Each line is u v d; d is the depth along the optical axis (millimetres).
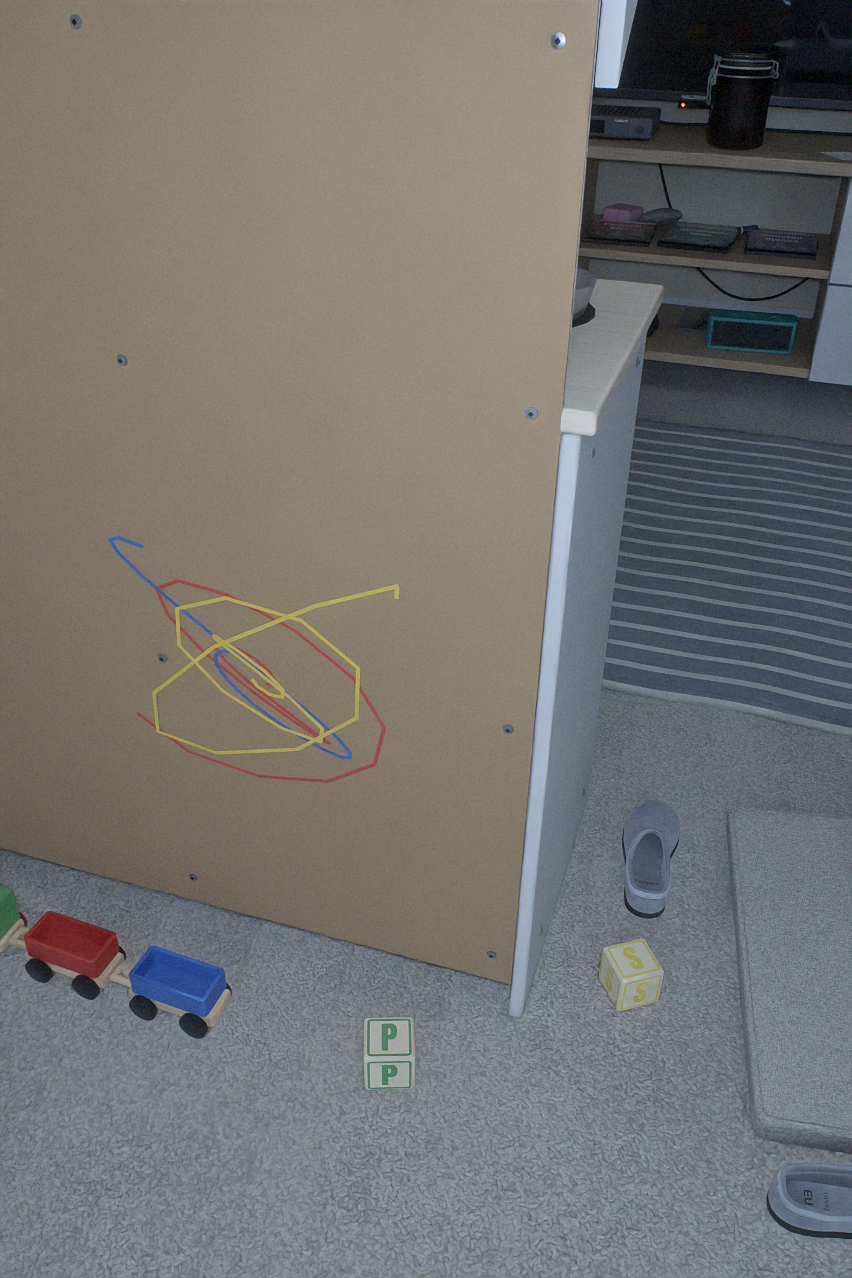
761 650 1385
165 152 614
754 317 2135
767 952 938
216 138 600
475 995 929
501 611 704
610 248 2098
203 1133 816
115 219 644
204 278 647
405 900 876
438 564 700
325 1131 819
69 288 679
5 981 932
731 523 1693
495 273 592
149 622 805
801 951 938
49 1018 901
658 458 1904
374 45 550
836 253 1938
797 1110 809
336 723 799
